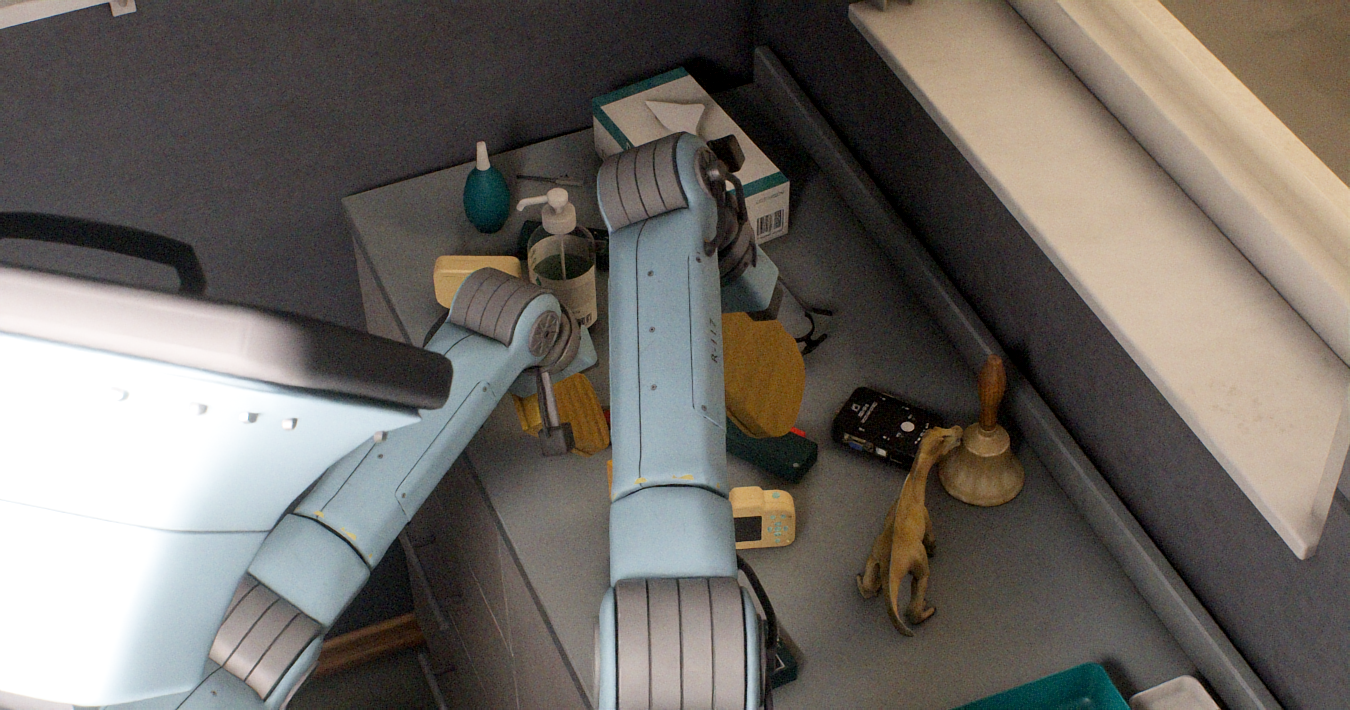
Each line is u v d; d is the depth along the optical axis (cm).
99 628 72.6
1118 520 193.3
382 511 164.6
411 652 297.1
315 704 291.1
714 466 138.5
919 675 187.5
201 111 225.2
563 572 196.3
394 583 289.6
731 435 205.0
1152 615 191.7
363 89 231.9
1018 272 202.2
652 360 140.7
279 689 153.3
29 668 73.0
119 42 215.5
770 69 241.3
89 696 73.1
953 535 198.7
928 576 190.0
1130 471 192.9
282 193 236.9
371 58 229.6
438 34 231.0
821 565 196.4
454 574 242.8
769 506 194.2
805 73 237.8
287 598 159.1
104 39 214.6
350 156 237.3
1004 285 206.0
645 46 244.1
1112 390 191.4
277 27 222.0
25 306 65.3
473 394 169.9
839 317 219.6
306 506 164.0
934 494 202.3
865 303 221.0
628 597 128.6
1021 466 203.7
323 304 250.4
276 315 64.3
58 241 75.6
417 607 283.4
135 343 64.7
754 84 247.2
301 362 64.8
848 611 192.6
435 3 228.1
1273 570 174.3
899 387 212.3
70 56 214.3
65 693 73.0
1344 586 164.9
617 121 230.8
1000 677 187.2
